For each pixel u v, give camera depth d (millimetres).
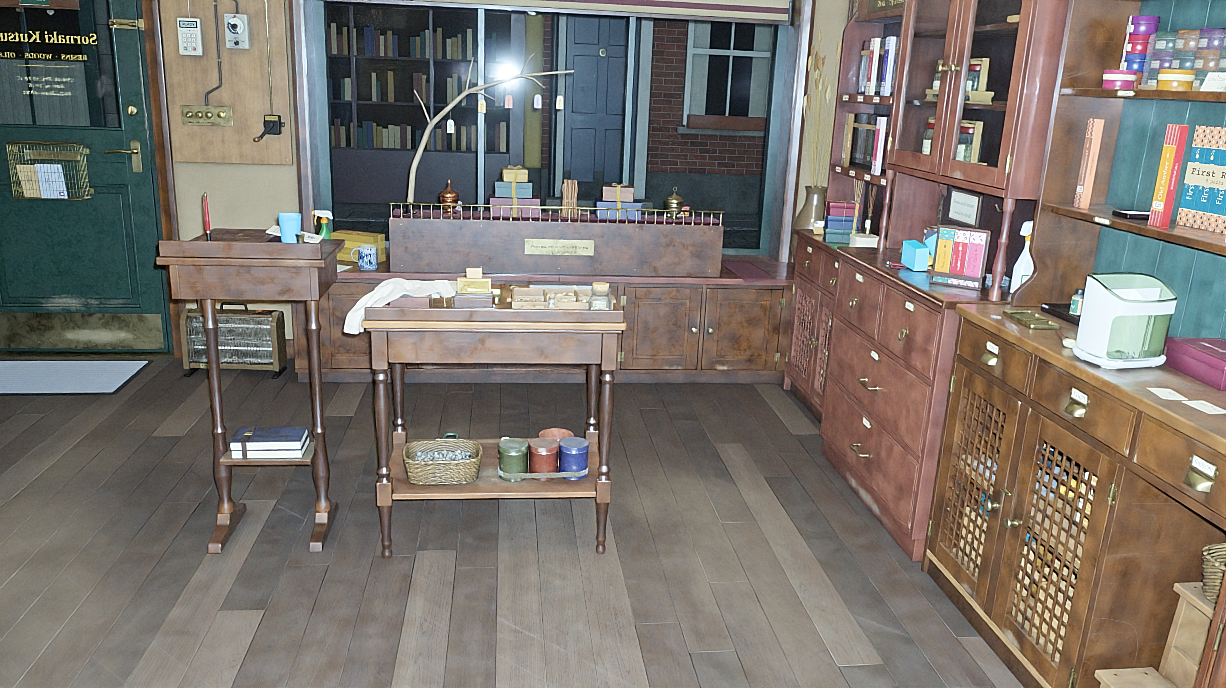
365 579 2649
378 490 2696
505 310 2567
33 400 3911
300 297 2560
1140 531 1955
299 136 4330
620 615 2528
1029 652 2244
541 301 2715
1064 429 2116
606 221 4222
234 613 2453
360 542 2856
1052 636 2283
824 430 3634
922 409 2782
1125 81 2236
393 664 2273
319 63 4438
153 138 4312
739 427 3970
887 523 3076
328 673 2227
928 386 2749
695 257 4309
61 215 4364
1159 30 2330
